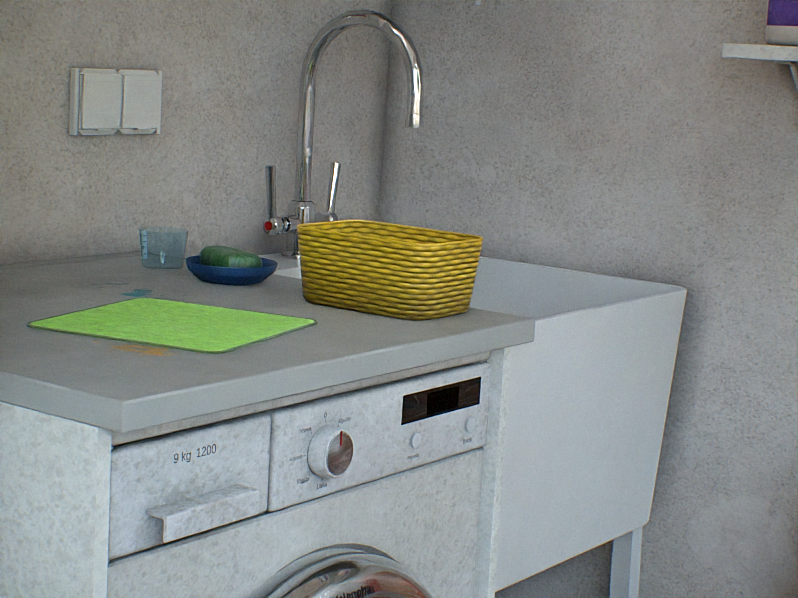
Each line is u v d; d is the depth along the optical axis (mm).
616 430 2136
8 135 1953
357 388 1616
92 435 1312
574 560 2433
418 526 1742
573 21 2356
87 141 2059
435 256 1721
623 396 2133
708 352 2273
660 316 2178
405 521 1720
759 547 2252
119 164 2110
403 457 1694
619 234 2341
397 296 1734
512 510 1946
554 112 2387
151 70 2123
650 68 2289
